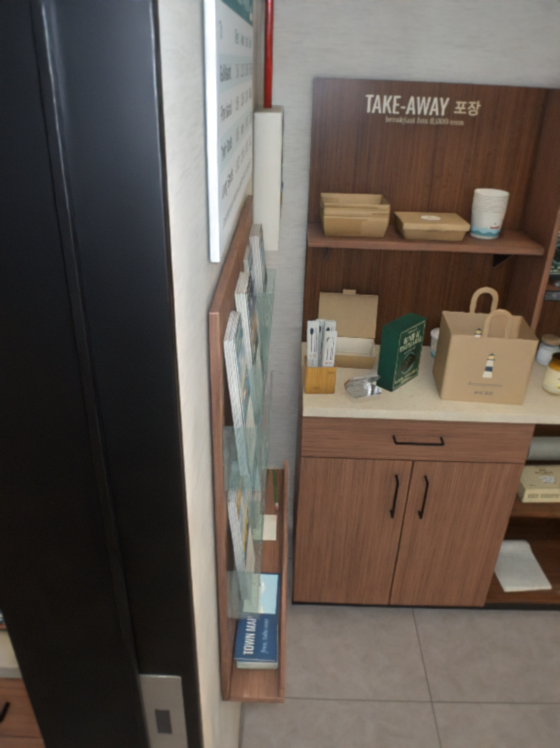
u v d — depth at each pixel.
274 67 1.671
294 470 2.349
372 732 1.750
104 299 0.447
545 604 2.144
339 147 1.758
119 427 0.503
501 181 1.790
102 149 0.396
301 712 1.803
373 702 1.836
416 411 1.682
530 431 1.715
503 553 2.270
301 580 2.027
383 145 1.751
